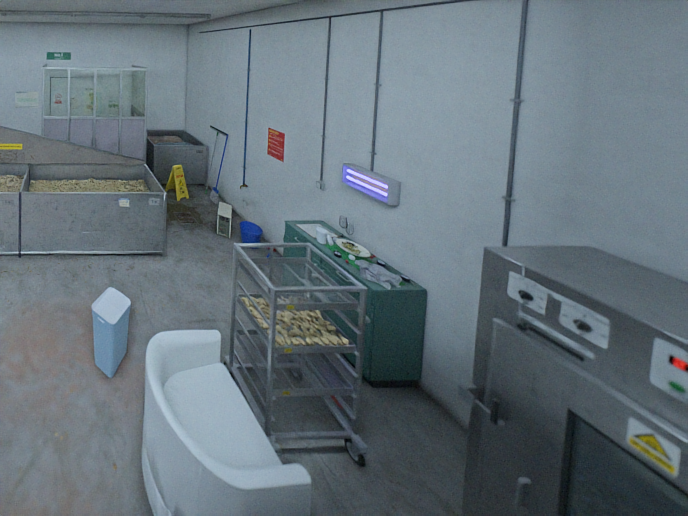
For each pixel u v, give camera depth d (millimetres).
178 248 3811
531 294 1352
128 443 1914
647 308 1149
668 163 1348
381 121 2565
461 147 2049
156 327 2719
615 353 1146
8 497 1677
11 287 3152
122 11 4543
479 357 1517
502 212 1854
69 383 2253
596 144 1531
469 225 2003
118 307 2425
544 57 1700
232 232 4164
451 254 2094
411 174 2340
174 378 1961
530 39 1752
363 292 1813
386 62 2532
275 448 1786
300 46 3455
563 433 1234
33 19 5963
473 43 1995
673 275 1334
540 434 1292
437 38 2188
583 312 1217
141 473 1779
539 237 1709
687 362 1014
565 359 1252
